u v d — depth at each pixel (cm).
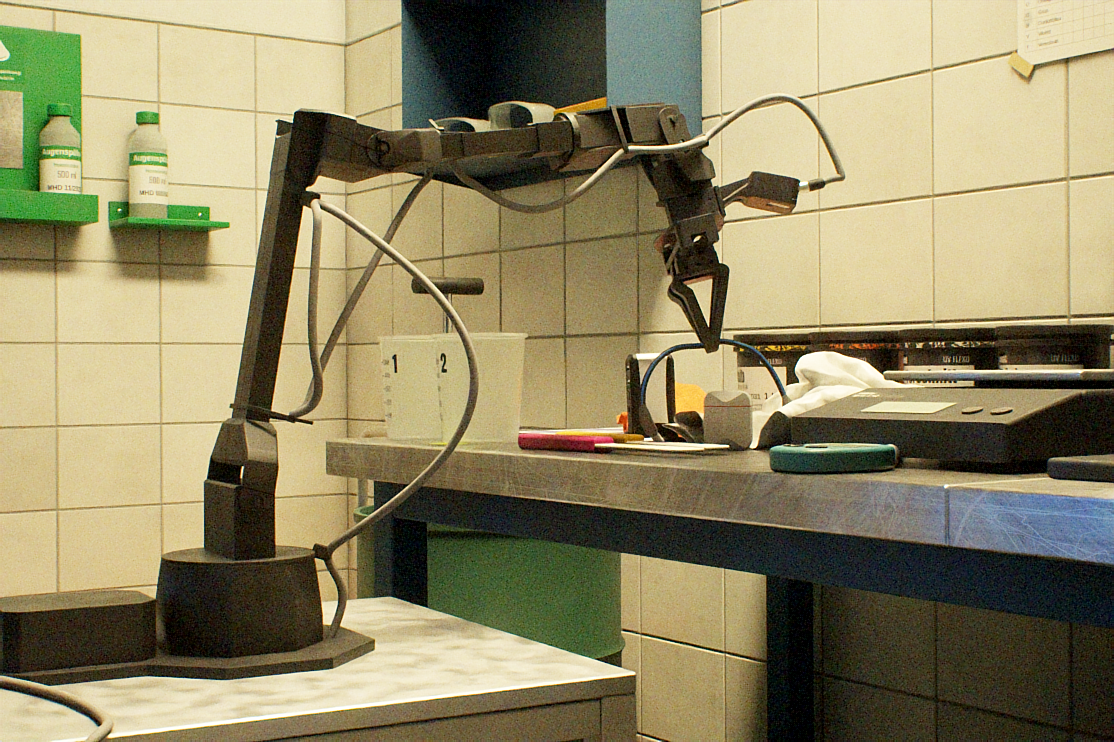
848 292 204.6
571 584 206.5
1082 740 174.9
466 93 275.8
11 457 286.4
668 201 144.9
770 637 206.5
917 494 101.5
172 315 303.7
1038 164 179.3
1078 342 162.5
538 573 203.9
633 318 243.2
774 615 205.8
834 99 206.5
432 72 272.0
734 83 223.1
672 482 122.6
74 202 283.2
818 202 209.4
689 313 146.0
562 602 205.5
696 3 228.4
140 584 299.9
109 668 117.2
